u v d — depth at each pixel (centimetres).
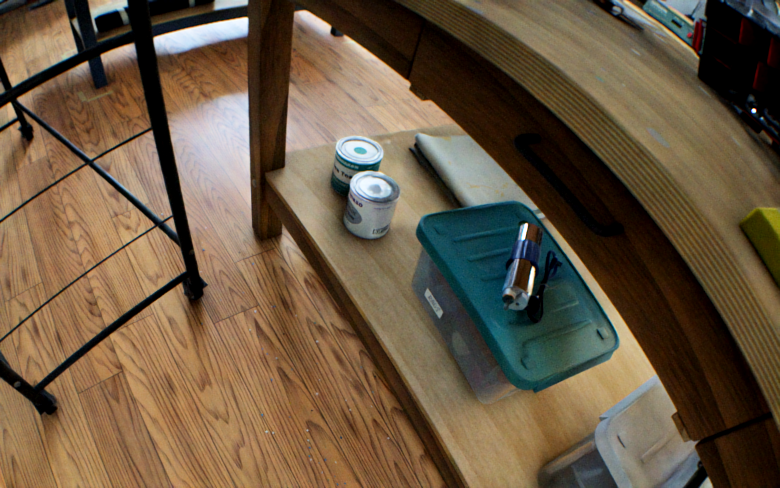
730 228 17.9
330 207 87.9
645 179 19.9
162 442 98.7
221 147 120.6
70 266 106.4
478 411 80.4
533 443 80.3
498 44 21.9
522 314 66.4
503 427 80.3
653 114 20.3
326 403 104.3
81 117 121.2
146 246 109.6
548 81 21.0
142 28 36.4
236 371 103.9
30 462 94.6
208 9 112.0
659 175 18.8
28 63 131.6
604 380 85.7
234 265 110.3
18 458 94.5
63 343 101.5
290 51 59.1
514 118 30.7
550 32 21.9
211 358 104.0
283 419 102.5
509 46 21.2
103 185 113.7
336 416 103.8
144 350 103.0
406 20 31.7
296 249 113.2
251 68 63.3
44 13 150.0
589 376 85.3
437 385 80.7
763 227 16.3
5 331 100.8
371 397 105.7
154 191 114.3
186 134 121.1
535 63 20.7
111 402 99.5
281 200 89.2
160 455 98.0
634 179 20.7
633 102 20.2
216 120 123.8
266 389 103.6
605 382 85.6
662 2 68.6
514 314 66.2
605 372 86.2
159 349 103.4
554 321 66.9
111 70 129.7
